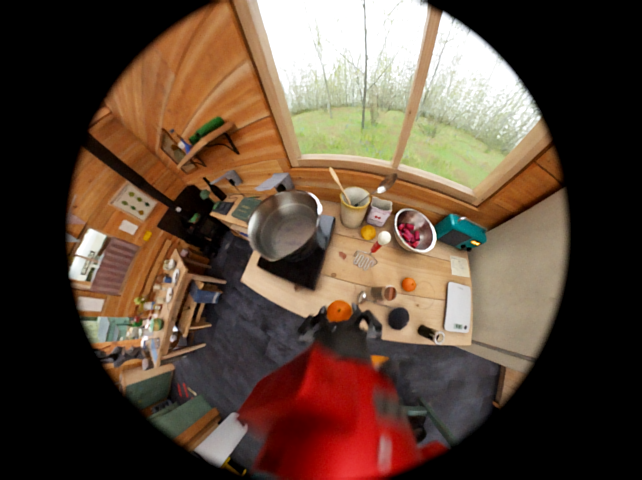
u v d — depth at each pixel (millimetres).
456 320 218
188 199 1264
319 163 464
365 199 445
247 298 1265
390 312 323
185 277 797
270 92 213
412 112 171
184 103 180
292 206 462
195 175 808
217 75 125
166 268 758
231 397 519
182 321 746
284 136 374
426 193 342
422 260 393
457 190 266
